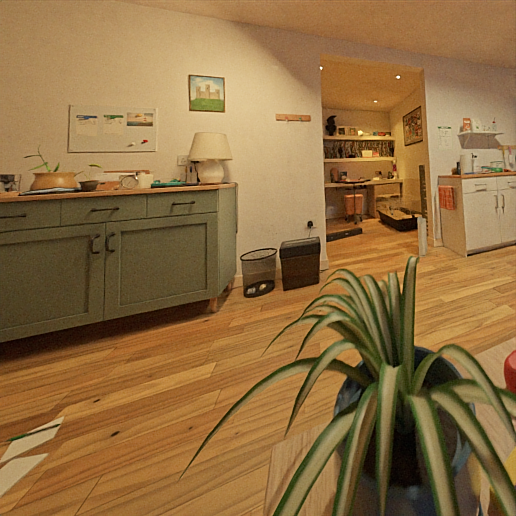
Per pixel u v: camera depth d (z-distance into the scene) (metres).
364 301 0.225
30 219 1.191
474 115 2.902
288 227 2.010
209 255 1.461
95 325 1.421
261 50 2.031
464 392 0.166
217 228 1.487
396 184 4.521
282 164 2.028
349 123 4.818
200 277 1.442
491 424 0.290
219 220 1.514
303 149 2.103
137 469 0.690
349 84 3.480
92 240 1.243
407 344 0.233
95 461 0.716
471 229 2.222
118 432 0.797
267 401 0.881
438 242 2.552
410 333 0.235
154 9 1.769
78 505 0.619
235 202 1.862
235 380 0.980
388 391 0.132
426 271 1.942
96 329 1.381
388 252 2.450
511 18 2.119
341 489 0.105
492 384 0.135
